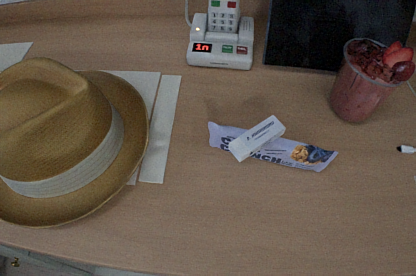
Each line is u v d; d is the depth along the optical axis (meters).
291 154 0.338
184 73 0.473
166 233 0.329
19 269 1.080
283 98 0.443
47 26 0.568
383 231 0.321
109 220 0.336
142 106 0.403
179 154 0.388
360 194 0.351
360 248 0.312
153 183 0.364
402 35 0.401
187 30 0.540
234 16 0.450
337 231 0.325
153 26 0.549
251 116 0.423
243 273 0.302
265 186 0.361
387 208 0.338
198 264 0.308
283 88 0.455
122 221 0.336
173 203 0.350
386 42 0.412
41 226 0.311
